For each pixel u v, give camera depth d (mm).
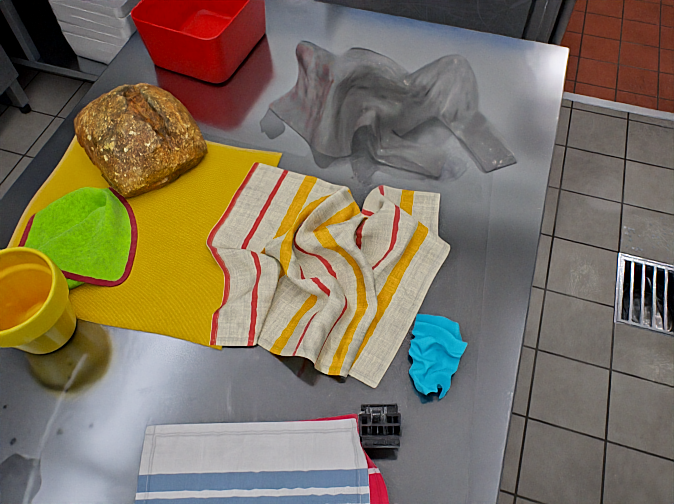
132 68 920
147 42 876
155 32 848
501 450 595
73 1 1787
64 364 650
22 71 2271
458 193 778
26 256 626
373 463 570
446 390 626
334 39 955
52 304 589
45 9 2158
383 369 641
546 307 1690
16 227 751
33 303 676
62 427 611
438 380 630
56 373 644
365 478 576
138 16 869
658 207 1884
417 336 660
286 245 672
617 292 1716
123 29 1810
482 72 908
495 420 612
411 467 587
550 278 1743
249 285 688
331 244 676
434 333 660
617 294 1712
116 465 590
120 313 682
